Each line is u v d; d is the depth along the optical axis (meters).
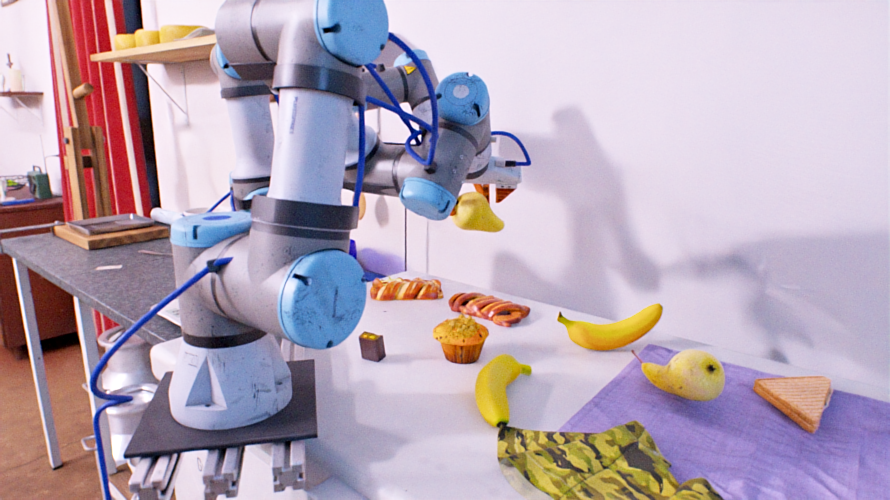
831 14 0.810
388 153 0.673
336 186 0.513
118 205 2.419
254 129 0.874
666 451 0.607
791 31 0.845
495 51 1.187
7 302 2.797
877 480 0.556
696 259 0.997
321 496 0.561
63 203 2.858
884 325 0.834
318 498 0.559
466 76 0.650
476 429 0.650
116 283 1.400
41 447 2.162
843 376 0.880
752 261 0.938
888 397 0.724
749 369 0.803
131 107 2.260
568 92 1.098
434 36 1.282
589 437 0.592
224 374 0.575
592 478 0.538
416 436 0.635
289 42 0.486
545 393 0.734
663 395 0.728
